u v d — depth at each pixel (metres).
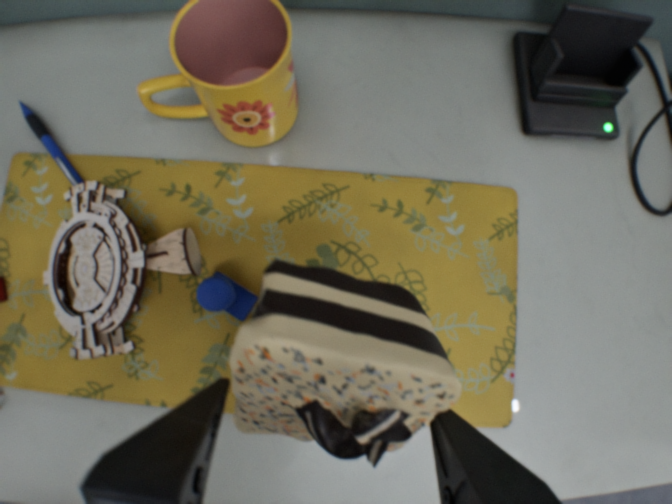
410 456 0.309
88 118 0.332
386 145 0.341
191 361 0.308
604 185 0.346
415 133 0.343
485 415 0.313
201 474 0.106
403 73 0.350
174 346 0.309
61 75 0.336
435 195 0.334
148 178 0.325
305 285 0.116
